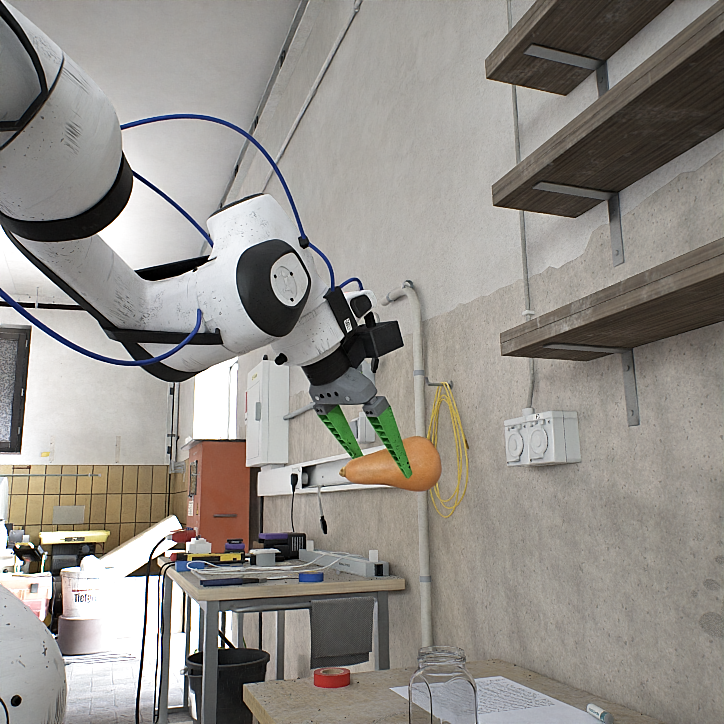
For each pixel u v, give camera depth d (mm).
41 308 7080
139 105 3920
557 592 1236
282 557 2364
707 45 780
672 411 1010
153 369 687
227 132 4212
